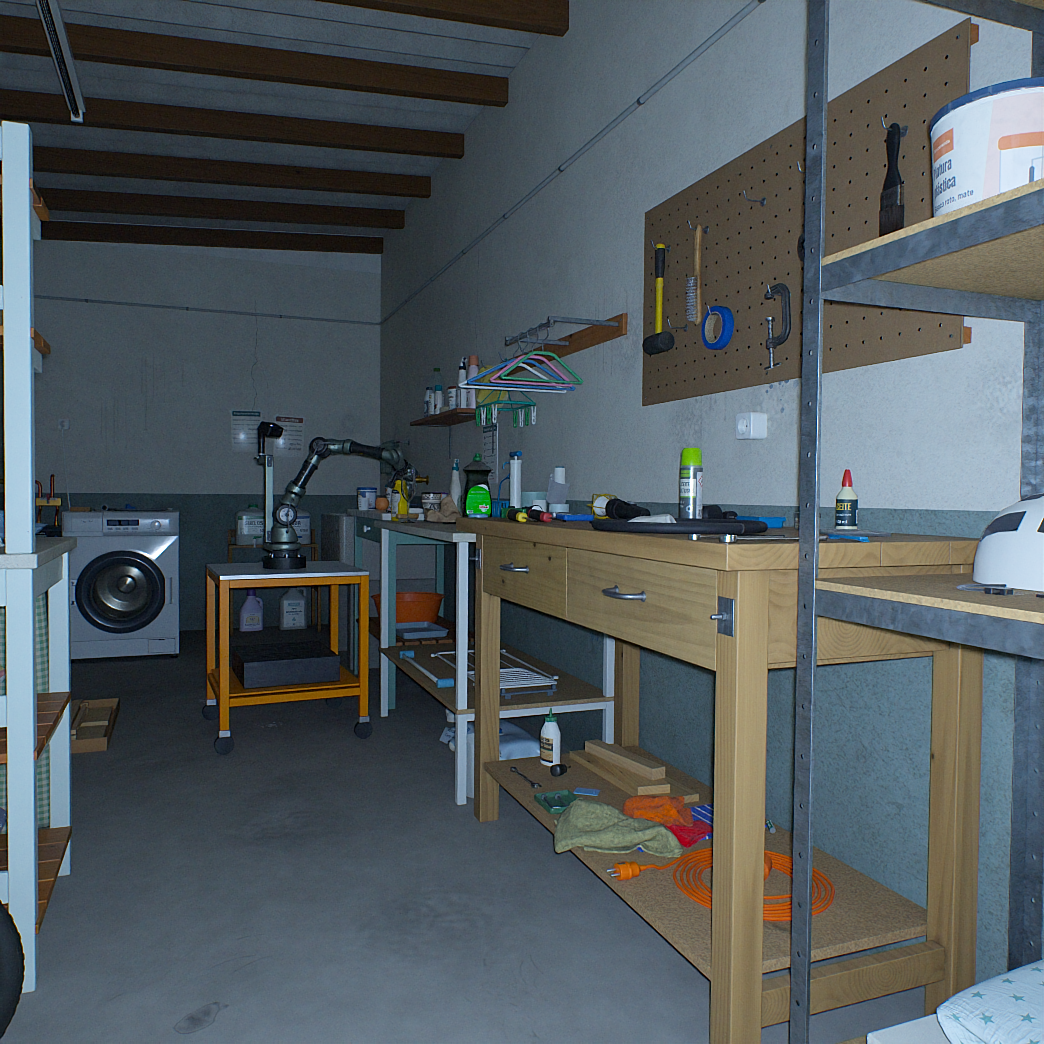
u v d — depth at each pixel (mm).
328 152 4727
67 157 4421
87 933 1897
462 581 2679
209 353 6016
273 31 3416
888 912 1653
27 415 1640
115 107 3904
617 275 2915
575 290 3229
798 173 2016
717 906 1413
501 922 1963
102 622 4794
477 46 3680
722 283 2301
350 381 6379
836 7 1934
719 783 1407
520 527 2102
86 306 5728
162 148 4578
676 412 2567
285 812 2623
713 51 2384
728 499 2323
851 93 1855
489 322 4140
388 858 2300
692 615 1485
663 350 2514
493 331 4087
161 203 5190
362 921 1962
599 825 1979
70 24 3250
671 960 1810
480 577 2544
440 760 3146
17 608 1644
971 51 1603
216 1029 1563
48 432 5670
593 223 3085
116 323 5797
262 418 6159
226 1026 1573
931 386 1690
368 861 2280
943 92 1630
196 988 1692
